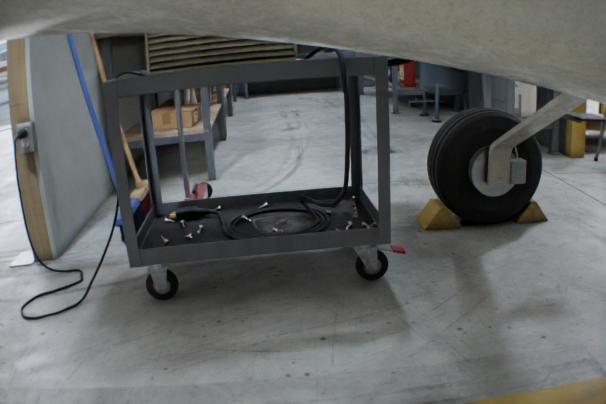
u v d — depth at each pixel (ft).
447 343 4.455
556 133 10.525
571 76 1.502
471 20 1.291
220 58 4.644
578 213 7.293
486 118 6.353
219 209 6.407
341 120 15.060
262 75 4.531
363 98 19.698
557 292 5.163
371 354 4.367
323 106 18.013
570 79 1.531
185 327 4.872
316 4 1.310
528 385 3.850
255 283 5.660
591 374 3.890
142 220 7.567
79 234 7.392
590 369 3.951
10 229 7.895
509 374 3.997
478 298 5.143
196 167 10.670
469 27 1.327
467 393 3.827
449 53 1.529
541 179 8.935
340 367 4.220
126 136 9.353
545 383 3.852
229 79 4.505
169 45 4.524
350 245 5.253
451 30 1.358
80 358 4.407
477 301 5.089
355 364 4.248
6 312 5.220
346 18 1.371
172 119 9.548
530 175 6.699
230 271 5.964
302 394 3.922
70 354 4.465
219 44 4.601
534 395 3.733
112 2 1.313
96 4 1.319
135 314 5.126
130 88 4.402
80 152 7.690
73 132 7.357
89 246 6.915
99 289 5.674
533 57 1.422
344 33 1.488
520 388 3.827
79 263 6.386
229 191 8.897
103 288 5.694
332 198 6.609
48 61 6.171
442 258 6.041
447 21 1.316
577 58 1.366
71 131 7.266
